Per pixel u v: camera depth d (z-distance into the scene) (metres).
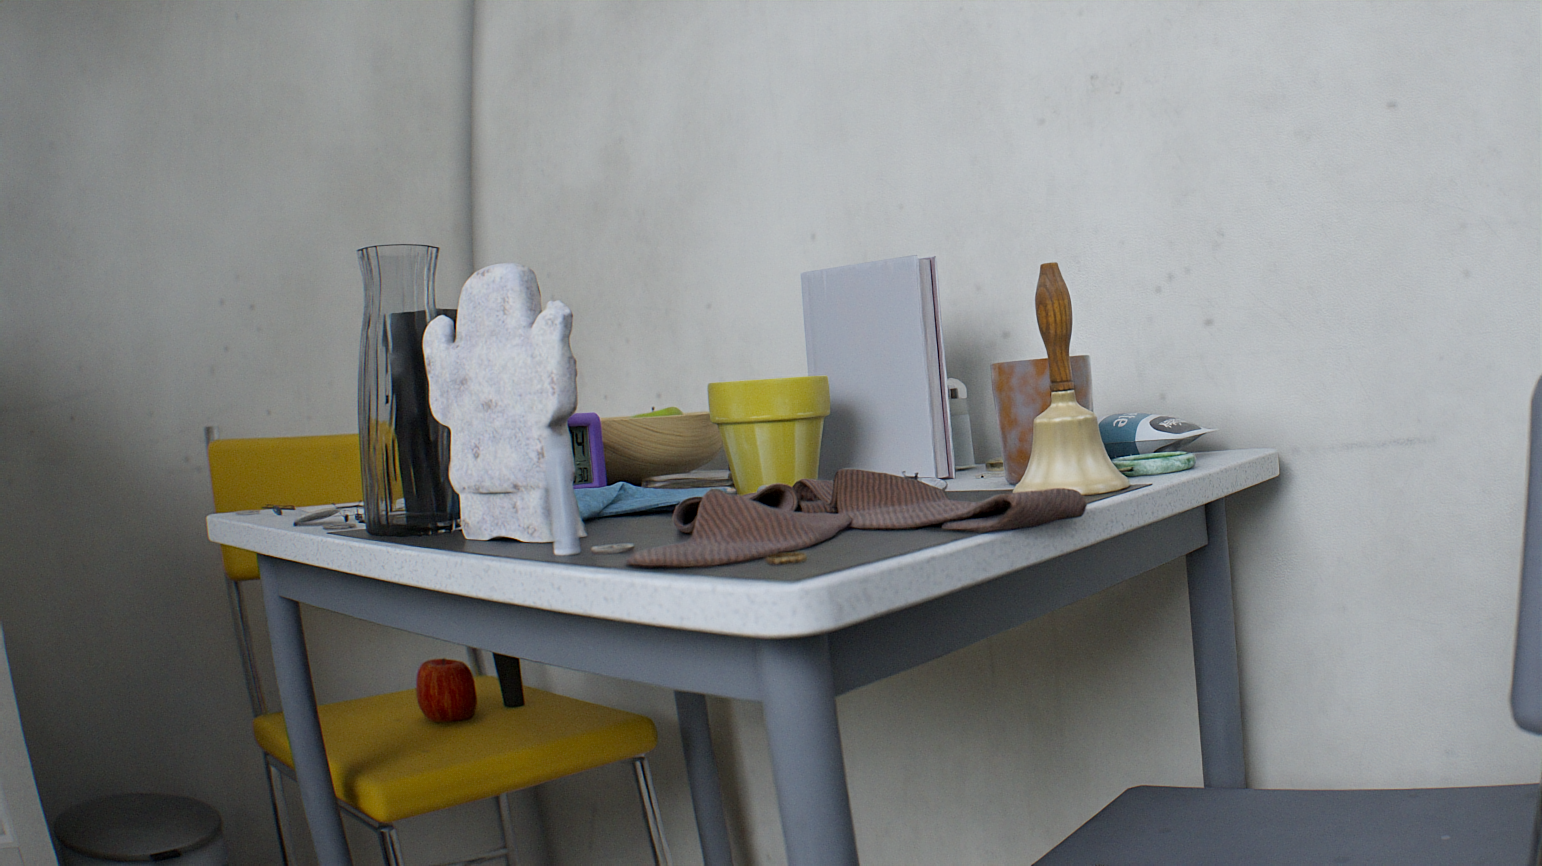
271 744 1.056
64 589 1.014
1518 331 1.011
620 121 1.553
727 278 1.442
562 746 1.126
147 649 1.108
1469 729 1.006
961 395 1.169
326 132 1.490
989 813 1.238
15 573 0.951
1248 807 0.872
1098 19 1.218
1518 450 1.005
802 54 1.401
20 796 0.599
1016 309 1.247
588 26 1.601
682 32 1.503
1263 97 1.132
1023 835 1.217
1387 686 1.046
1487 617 1.007
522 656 0.689
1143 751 1.157
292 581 0.869
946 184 1.295
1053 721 1.206
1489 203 1.028
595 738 1.166
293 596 0.869
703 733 1.334
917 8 1.324
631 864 1.523
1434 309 1.048
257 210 1.375
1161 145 1.179
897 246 1.321
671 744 1.477
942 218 1.295
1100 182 1.209
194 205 1.281
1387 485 1.059
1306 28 1.115
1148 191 1.184
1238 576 1.121
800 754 0.566
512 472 0.704
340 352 1.477
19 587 0.952
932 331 1.072
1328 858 0.749
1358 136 1.087
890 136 1.333
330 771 0.896
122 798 0.931
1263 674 1.103
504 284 0.724
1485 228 1.029
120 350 1.153
